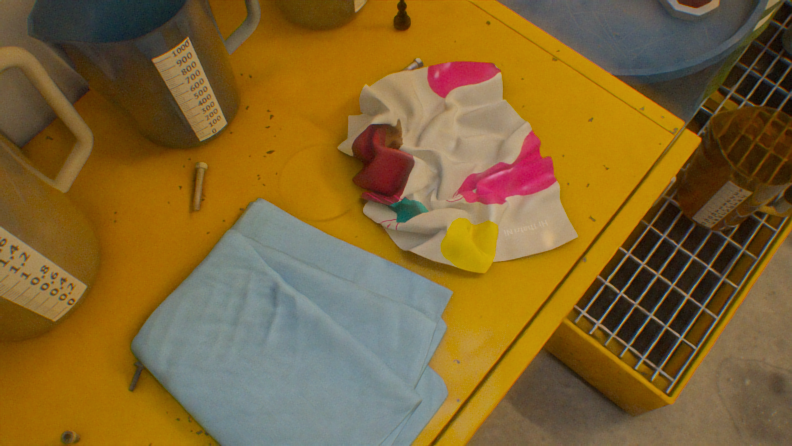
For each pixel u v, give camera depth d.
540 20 0.761
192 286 0.497
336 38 0.617
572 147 0.571
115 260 0.536
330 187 0.559
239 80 0.600
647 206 0.553
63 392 0.496
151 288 0.526
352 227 0.545
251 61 0.608
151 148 0.574
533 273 0.528
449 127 0.569
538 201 0.544
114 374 0.501
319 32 0.619
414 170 0.526
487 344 0.507
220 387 0.473
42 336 0.513
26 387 0.498
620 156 0.567
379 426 0.468
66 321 0.517
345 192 0.557
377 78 0.599
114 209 0.553
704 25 0.756
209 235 0.543
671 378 1.184
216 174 0.564
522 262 0.532
